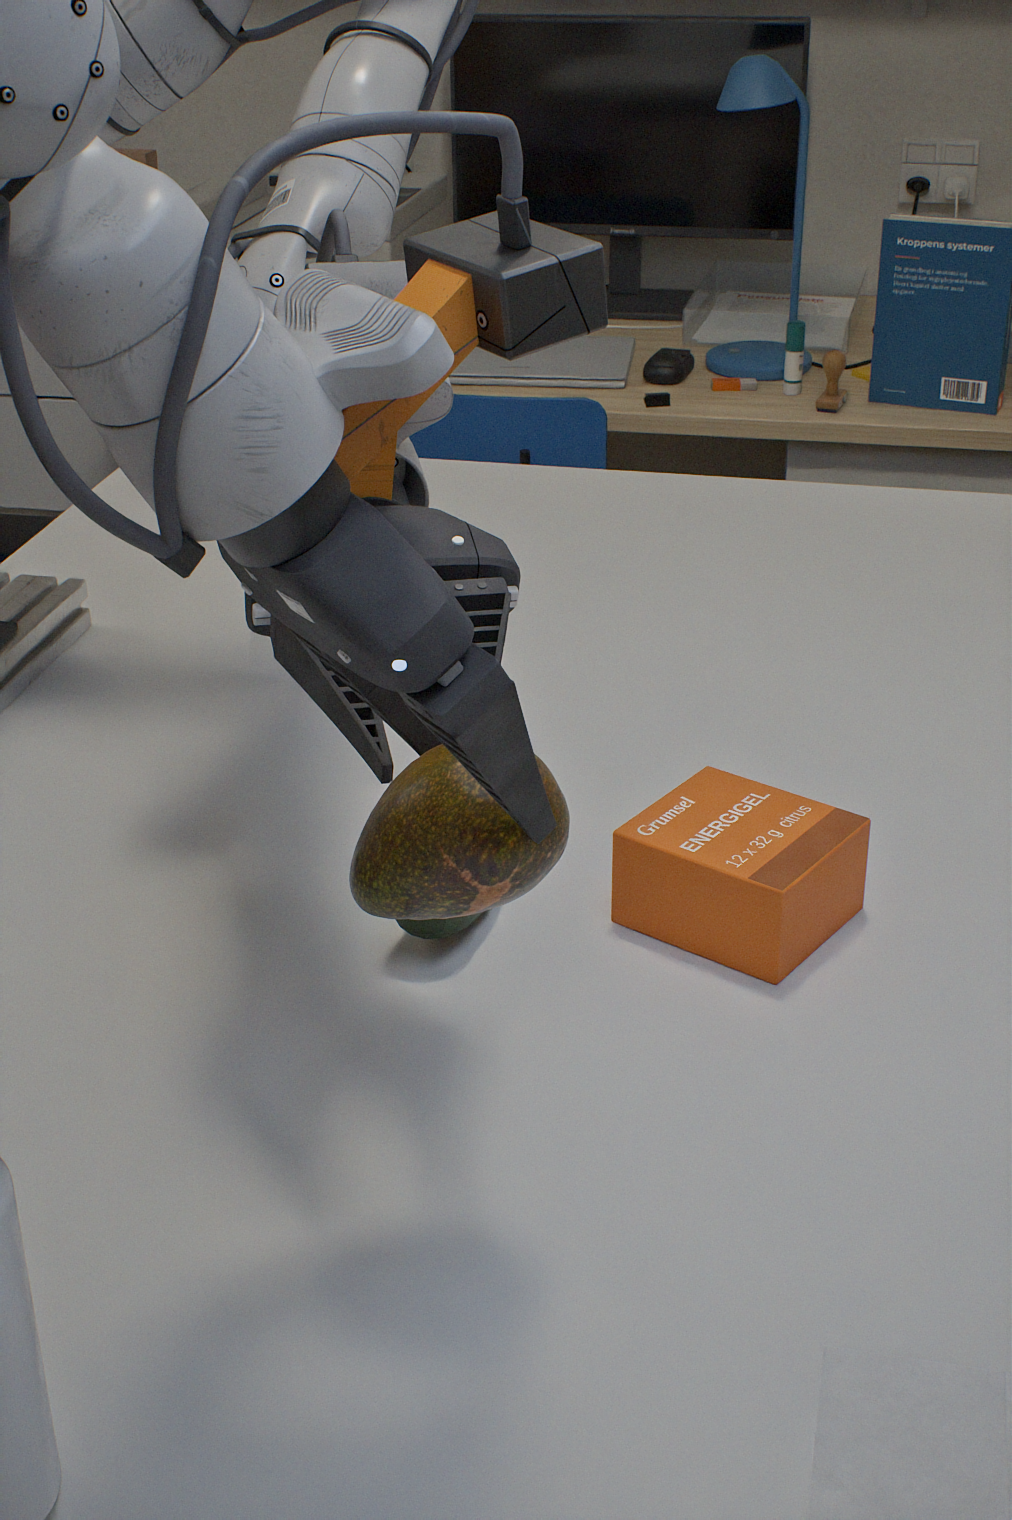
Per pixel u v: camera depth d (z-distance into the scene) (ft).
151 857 3.798
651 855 3.437
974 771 4.092
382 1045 3.227
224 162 10.370
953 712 4.350
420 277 2.264
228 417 2.020
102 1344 2.616
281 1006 3.332
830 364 8.117
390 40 3.633
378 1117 3.053
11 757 4.194
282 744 4.238
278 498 2.092
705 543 5.322
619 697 4.437
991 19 9.307
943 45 9.403
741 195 9.465
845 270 9.994
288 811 3.962
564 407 7.910
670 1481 2.396
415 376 2.102
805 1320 2.644
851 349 9.068
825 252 9.971
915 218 7.995
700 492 5.701
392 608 2.162
